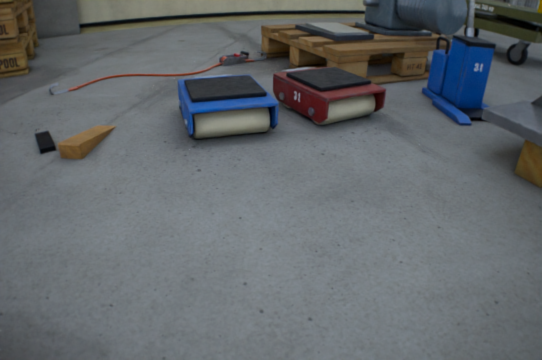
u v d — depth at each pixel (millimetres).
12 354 418
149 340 458
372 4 1690
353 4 3574
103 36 2317
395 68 1523
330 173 845
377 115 1169
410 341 464
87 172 818
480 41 1132
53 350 430
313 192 776
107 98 1252
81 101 1227
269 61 1727
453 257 607
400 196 770
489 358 435
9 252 579
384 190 789
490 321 487
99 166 844
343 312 509
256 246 627
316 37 1523
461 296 531
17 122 1066
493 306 511
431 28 1491
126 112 1139
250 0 3133
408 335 473
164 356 439
